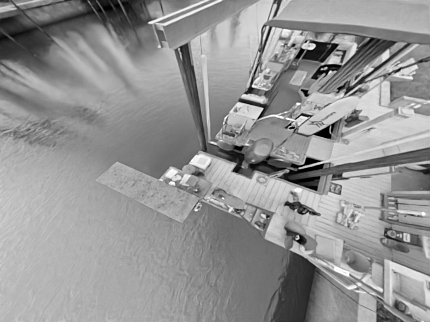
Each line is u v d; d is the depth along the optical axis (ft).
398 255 6.171
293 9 5.834
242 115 8.997
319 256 3.167
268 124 10.819
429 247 5.188
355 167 6.073
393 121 7.257
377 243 6.595
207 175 8.628
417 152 4.224
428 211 6.144
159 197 2.636
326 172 7.640
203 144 11.707
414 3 5.162
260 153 6.607
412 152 4.343
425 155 4.069
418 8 5.101
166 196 2.644
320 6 5.698
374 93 12.596
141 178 2.851
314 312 7.098
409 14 5.022
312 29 4.902
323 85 8.977
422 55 14.800
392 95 12.015
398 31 4.223
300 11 5.695
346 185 8.119
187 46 3.825
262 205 7.616
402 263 5.929
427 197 6.208
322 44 14.119
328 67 10.583
